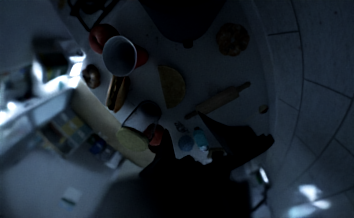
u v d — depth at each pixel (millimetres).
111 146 2099
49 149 998
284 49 124
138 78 280
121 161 2239
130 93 310
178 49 230
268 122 325
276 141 310
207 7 73
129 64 224
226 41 185
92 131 1789
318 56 63
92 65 250
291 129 196
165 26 124
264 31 144
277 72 179
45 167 836
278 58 154
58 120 1187
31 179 533
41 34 269
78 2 145
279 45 131
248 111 307
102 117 1584
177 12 79
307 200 114
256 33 169
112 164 1860
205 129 366
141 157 2188
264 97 272
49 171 867
